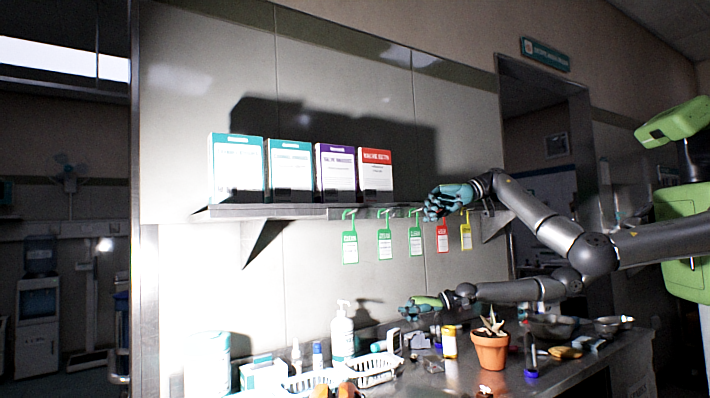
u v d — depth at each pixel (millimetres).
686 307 3136
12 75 3502
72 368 3517
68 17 2645
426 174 1498
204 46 1039
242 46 1103
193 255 972
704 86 3968
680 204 926
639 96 2990
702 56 3897
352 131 1306
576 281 1130
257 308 1054
